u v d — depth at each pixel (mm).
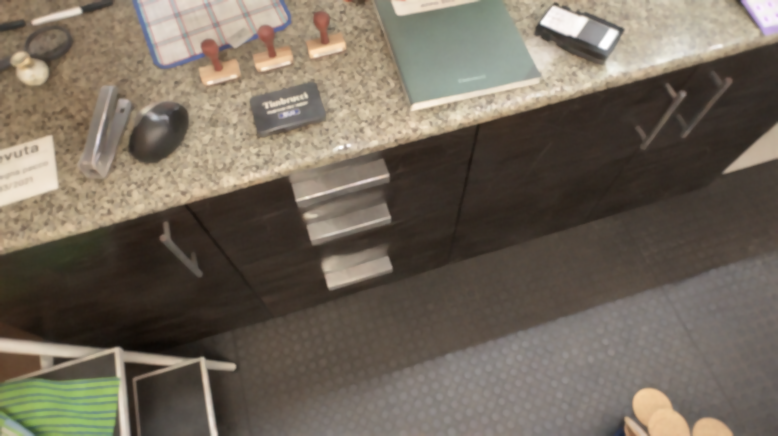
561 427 1361
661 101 998
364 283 1390
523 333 1475
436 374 1432
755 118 1207
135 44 899
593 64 847
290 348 1476
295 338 1489
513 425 1367
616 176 1268
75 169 787
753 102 1127
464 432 1363
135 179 775
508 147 976
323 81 848
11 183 778
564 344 1457
